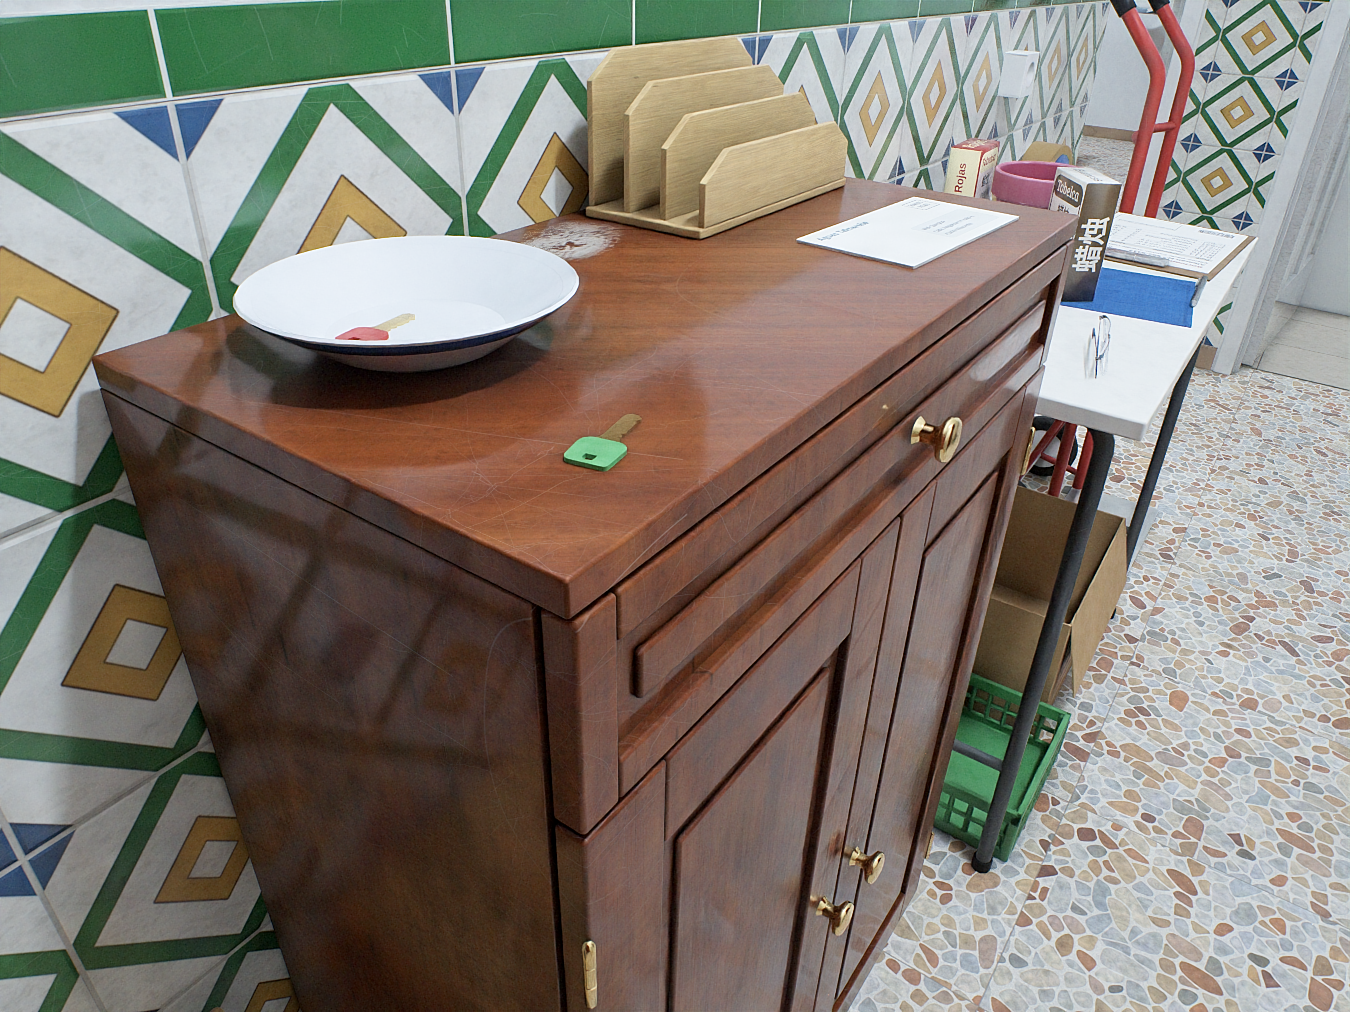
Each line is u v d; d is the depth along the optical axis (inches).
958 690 39.68
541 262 21.05
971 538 32.79
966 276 24.66
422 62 23.72
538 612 13.52
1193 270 52.47
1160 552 81.98
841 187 33.43
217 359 18.87
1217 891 52.15
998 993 46.84
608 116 28.17
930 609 31.02
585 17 27.91
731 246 26.58
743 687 18.95
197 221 20.30
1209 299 48.49
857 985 42.85
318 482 15.43
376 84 22.86
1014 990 46.99
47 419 19.01
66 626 20.71
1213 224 111.88
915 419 23.20
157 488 19.58
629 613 14.16
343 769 19.89
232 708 22.43
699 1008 23.96
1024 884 52.45
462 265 21.80
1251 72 103.49
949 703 39.46
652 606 14.69
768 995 29.68
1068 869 53.35
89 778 22.33
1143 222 61.61
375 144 23.39
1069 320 45.11
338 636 17.36
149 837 24.30
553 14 26.83
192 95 19.33
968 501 31.17
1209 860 53.96
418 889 20.22
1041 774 54.38
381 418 16.69
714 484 15.25
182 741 24.24
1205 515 87.58
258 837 25.53
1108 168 229.96
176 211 19.85
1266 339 121.44
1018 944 49.22
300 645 18.54
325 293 20.48
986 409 28.34
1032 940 49.43
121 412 19.08
